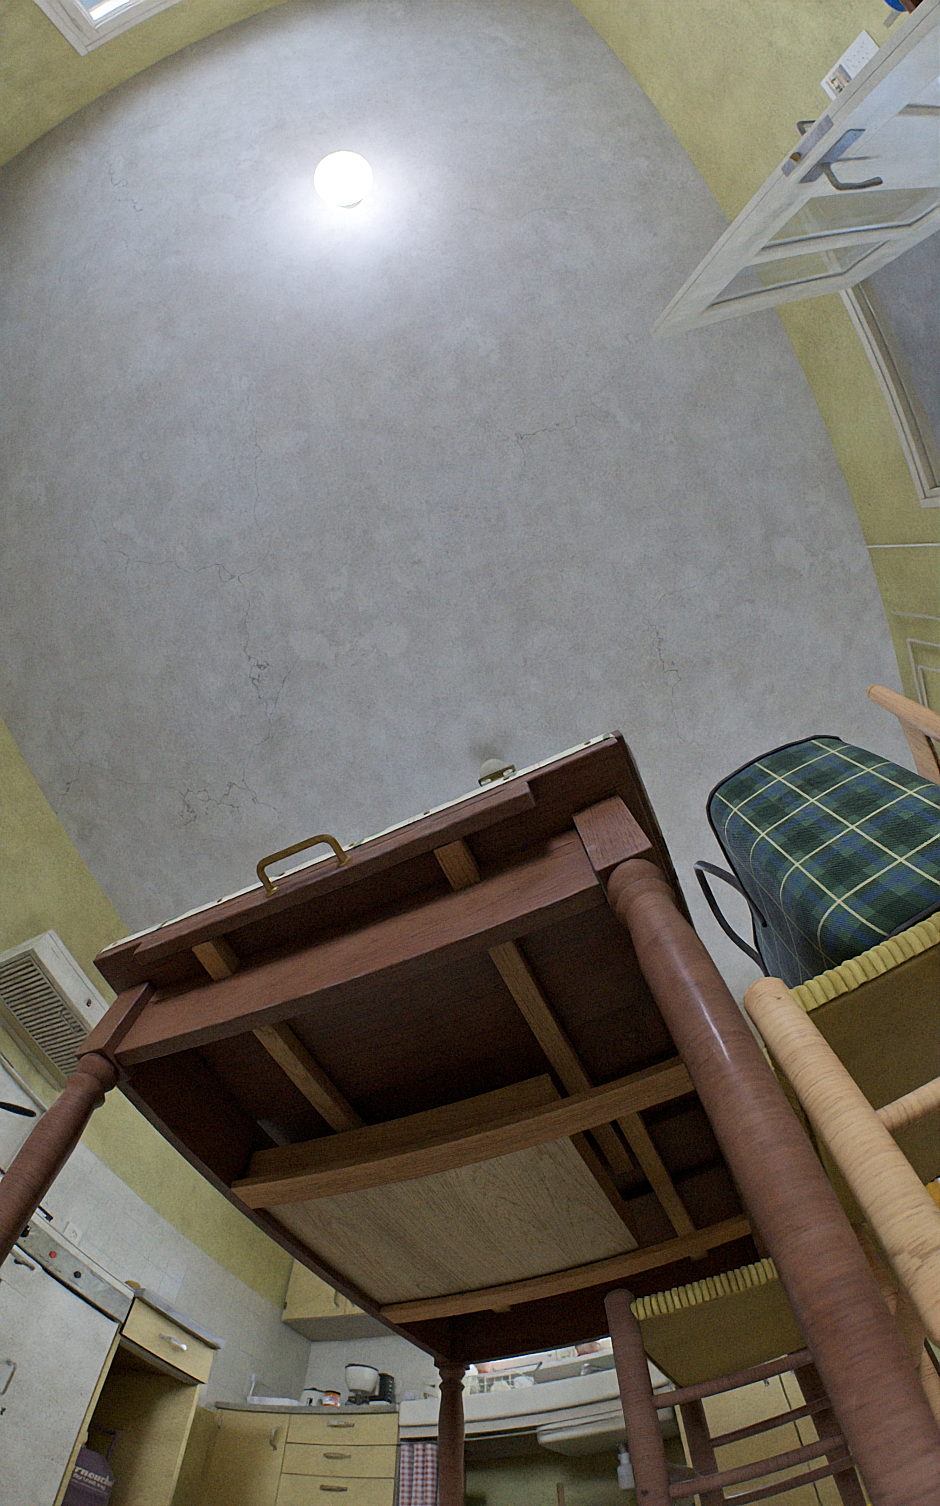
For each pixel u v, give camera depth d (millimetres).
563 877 552
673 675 2447
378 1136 695
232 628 2372
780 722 2508
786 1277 171
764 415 2130
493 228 1908
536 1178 661
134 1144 2137
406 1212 683
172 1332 1252
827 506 2235
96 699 2445
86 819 2611
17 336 1942
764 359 2059
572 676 2447
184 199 1806
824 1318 145
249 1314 2091
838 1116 280
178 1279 1893
